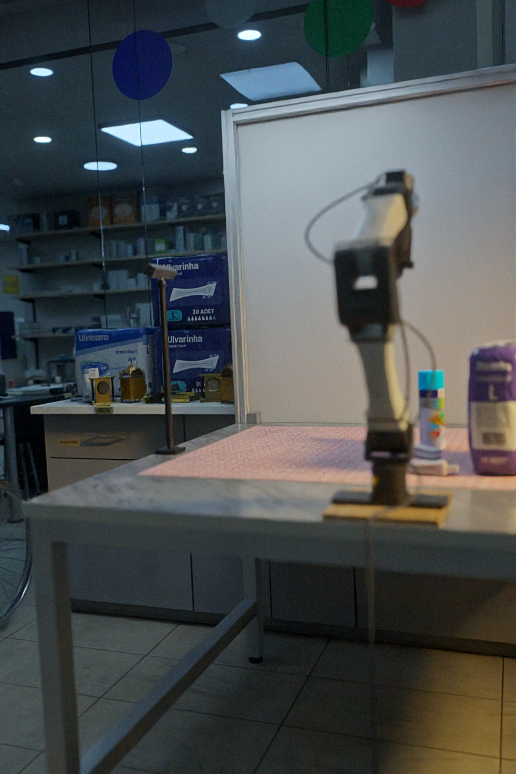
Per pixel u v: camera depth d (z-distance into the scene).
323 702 2.204
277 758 1.930
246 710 2.176
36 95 4.481
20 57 3.972
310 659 2.487
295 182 2.327
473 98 2.112
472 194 2.137
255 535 1.261
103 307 7.817
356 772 1.856
